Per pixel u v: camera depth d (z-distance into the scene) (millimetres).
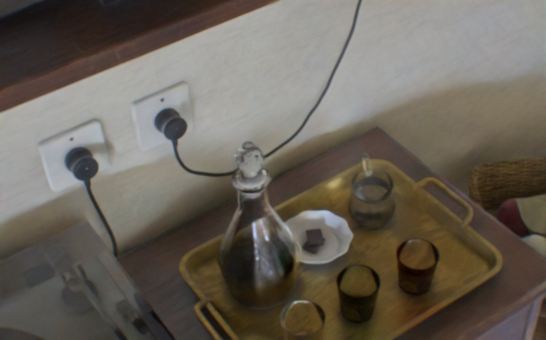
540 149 1814
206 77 1142
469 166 1680
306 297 1126
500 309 1100
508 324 1166
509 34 1503
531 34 1544
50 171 1066
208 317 1114
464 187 1716
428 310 1068
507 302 1108
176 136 1114
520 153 1773
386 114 1424
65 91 1022
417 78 1418
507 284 1130
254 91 1211
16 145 1025
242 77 1181
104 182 1142
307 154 1362
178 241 1219
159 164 1183
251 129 1252
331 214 1207
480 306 1105
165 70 1094
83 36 744
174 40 764
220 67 1147
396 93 1408
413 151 1534
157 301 1138
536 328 1984
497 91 1585
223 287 1146
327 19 1215
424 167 1309
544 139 1799
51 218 1123
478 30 1442
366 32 1279
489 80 1548
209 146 1220
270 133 1281
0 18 760
